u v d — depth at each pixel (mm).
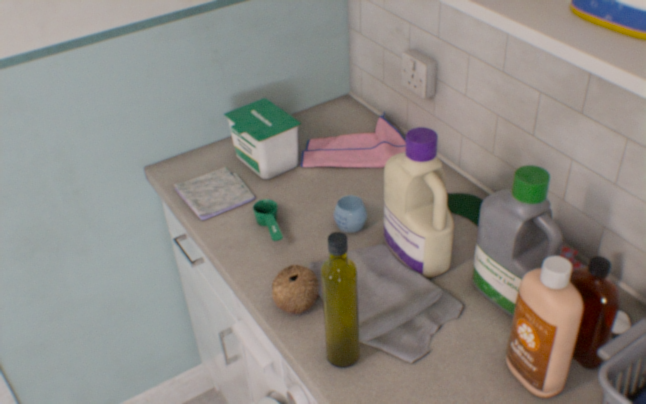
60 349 1884
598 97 1218
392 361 1220
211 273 1612
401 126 1798
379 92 1828
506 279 1245
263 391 1609
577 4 987
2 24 1380
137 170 1722
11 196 1579
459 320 1287
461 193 1579
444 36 1514
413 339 1251
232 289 1415
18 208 1603
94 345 1942
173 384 2186
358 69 1875
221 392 2087
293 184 1639
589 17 976
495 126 1482
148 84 1618
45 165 1584
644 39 929
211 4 1599
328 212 1551
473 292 1340
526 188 1138
